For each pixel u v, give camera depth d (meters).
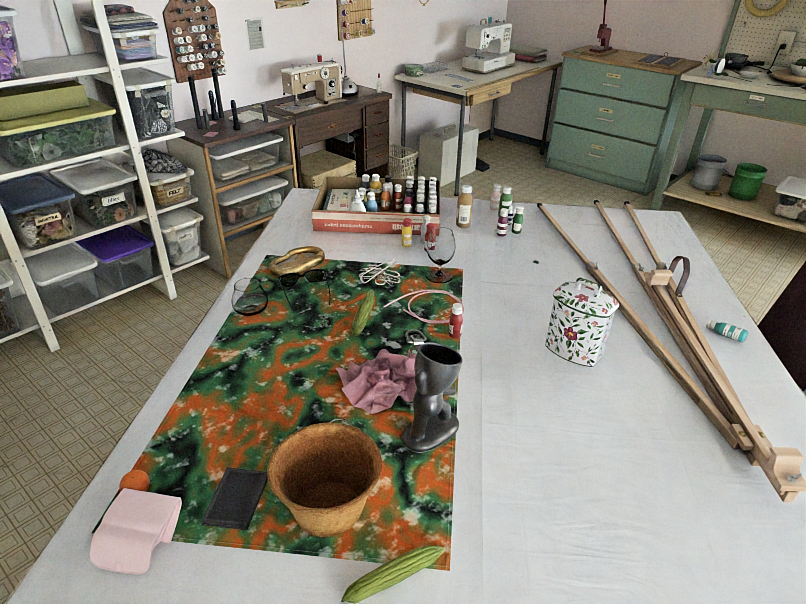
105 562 0.989
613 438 1.269
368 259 1.897
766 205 3.708
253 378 1.404
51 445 2.180
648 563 1.028
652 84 3.864
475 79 3.967
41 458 2.129
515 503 1.124
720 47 3.887
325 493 1.125
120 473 1.166
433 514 1.098
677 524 1.095
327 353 1.488
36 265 2.577
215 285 3.115
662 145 4.050
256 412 1.309
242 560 1.016
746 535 1.080
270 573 0.997
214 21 2.930
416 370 1.152
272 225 2.086
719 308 1.700
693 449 1.249
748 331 1.609
